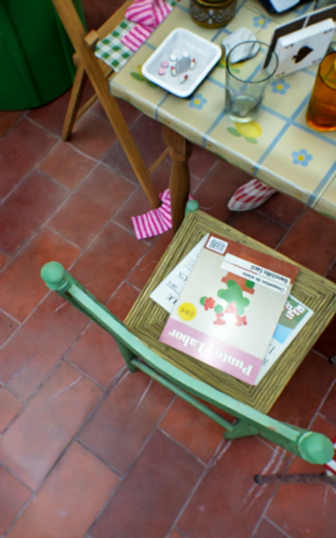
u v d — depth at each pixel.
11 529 1.211
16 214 1.543
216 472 1.242
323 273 1.442
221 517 1.206
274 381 0.905
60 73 1.628
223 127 0.740
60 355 1.365
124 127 1.274
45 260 1.480
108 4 1.873
